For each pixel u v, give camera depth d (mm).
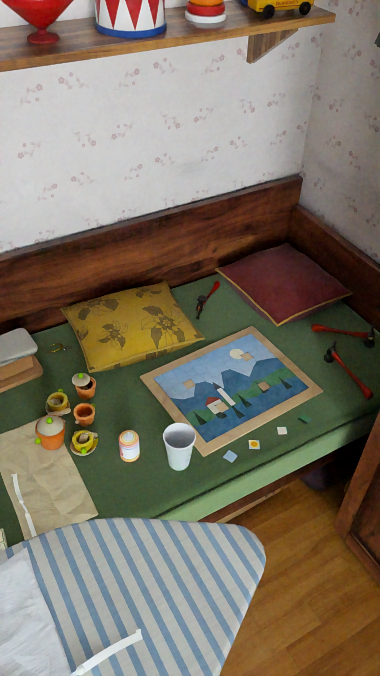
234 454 1462
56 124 1476
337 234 1911
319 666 1518
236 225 1962
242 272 1891
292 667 1515
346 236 1919
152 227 1782
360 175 1773
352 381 1662
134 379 1645
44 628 738
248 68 1659
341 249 1889
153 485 1392
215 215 1884
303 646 1553
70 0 1156
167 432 1392
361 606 1634
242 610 763
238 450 1474
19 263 1621
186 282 2013
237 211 1923
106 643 728
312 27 1683
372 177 1732
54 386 1617
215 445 1476
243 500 1573
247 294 1862
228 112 1718
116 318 1674
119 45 1214
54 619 747
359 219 1839
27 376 1620
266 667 1513
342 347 1766
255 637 1565
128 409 1563
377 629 1590
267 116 1801
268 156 1906
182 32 1291
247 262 1913
